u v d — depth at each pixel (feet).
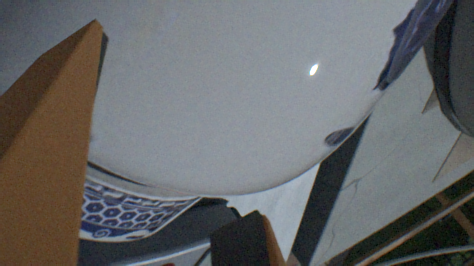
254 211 0.323
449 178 2.743
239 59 0.366
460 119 2.007
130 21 0.354
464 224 8.605
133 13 0.352
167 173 0.410
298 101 0.396
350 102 0.430
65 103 0.194
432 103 1.932
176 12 0.352
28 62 0.374
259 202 1.709
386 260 19.157
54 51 0.263
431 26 0.455
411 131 2.017
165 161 0.400
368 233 2.605
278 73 0.378
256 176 0.435
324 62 0.388
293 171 0.460
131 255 1.301
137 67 0.362
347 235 2.444
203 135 0.388
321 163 2.091
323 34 0.376
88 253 1.274
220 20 0.355
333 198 2.090
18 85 0.239
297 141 0.423
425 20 0.432
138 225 0.514
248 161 0.415
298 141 0.423
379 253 3.992
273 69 0.376
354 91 0.423
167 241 1.380
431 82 1.826
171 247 1.372
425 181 2.541
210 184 0.428
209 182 0.425
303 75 0.386
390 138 1.950
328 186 2.096
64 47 0.254
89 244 1.287
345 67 0.400
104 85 0.367
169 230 1.408
